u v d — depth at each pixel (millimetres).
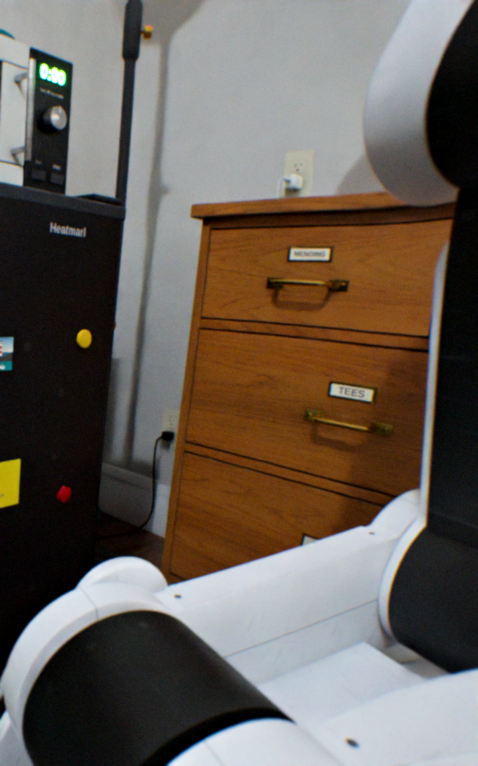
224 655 462
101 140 1587
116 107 1597
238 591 450
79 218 880
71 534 1029
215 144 1439
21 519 938
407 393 782
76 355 940
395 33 403
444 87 374
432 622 462
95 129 1564
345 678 479
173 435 1630
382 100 402
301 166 1273
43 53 919
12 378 861
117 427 1802
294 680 485
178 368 1606
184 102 1491
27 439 909
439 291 436
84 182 1579
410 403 780
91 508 1050
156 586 482
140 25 1135
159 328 1641
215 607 446
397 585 489
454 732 307
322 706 453
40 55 916
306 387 897
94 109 1546
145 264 1654
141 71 1582
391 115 399
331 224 836
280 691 475
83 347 933
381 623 519
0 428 867
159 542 1650
